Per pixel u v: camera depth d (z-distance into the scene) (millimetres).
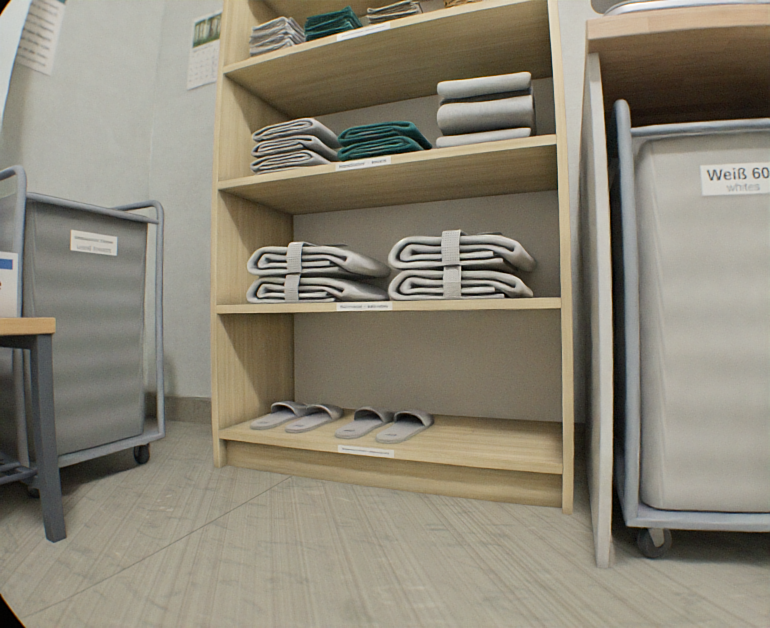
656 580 639
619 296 1001
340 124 1504
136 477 1092
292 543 793
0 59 820
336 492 1039
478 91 1003
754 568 632
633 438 682
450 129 1054
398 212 1429
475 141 991
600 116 702
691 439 682
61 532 733
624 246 697
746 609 534
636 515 681
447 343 1370
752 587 583
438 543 796
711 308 673
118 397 1117
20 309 854
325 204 1408
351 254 1137
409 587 658
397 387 1421
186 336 1726
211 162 1700
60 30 1374
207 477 1119
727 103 857
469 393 1345
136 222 1172
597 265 718
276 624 562
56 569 630
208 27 1728
